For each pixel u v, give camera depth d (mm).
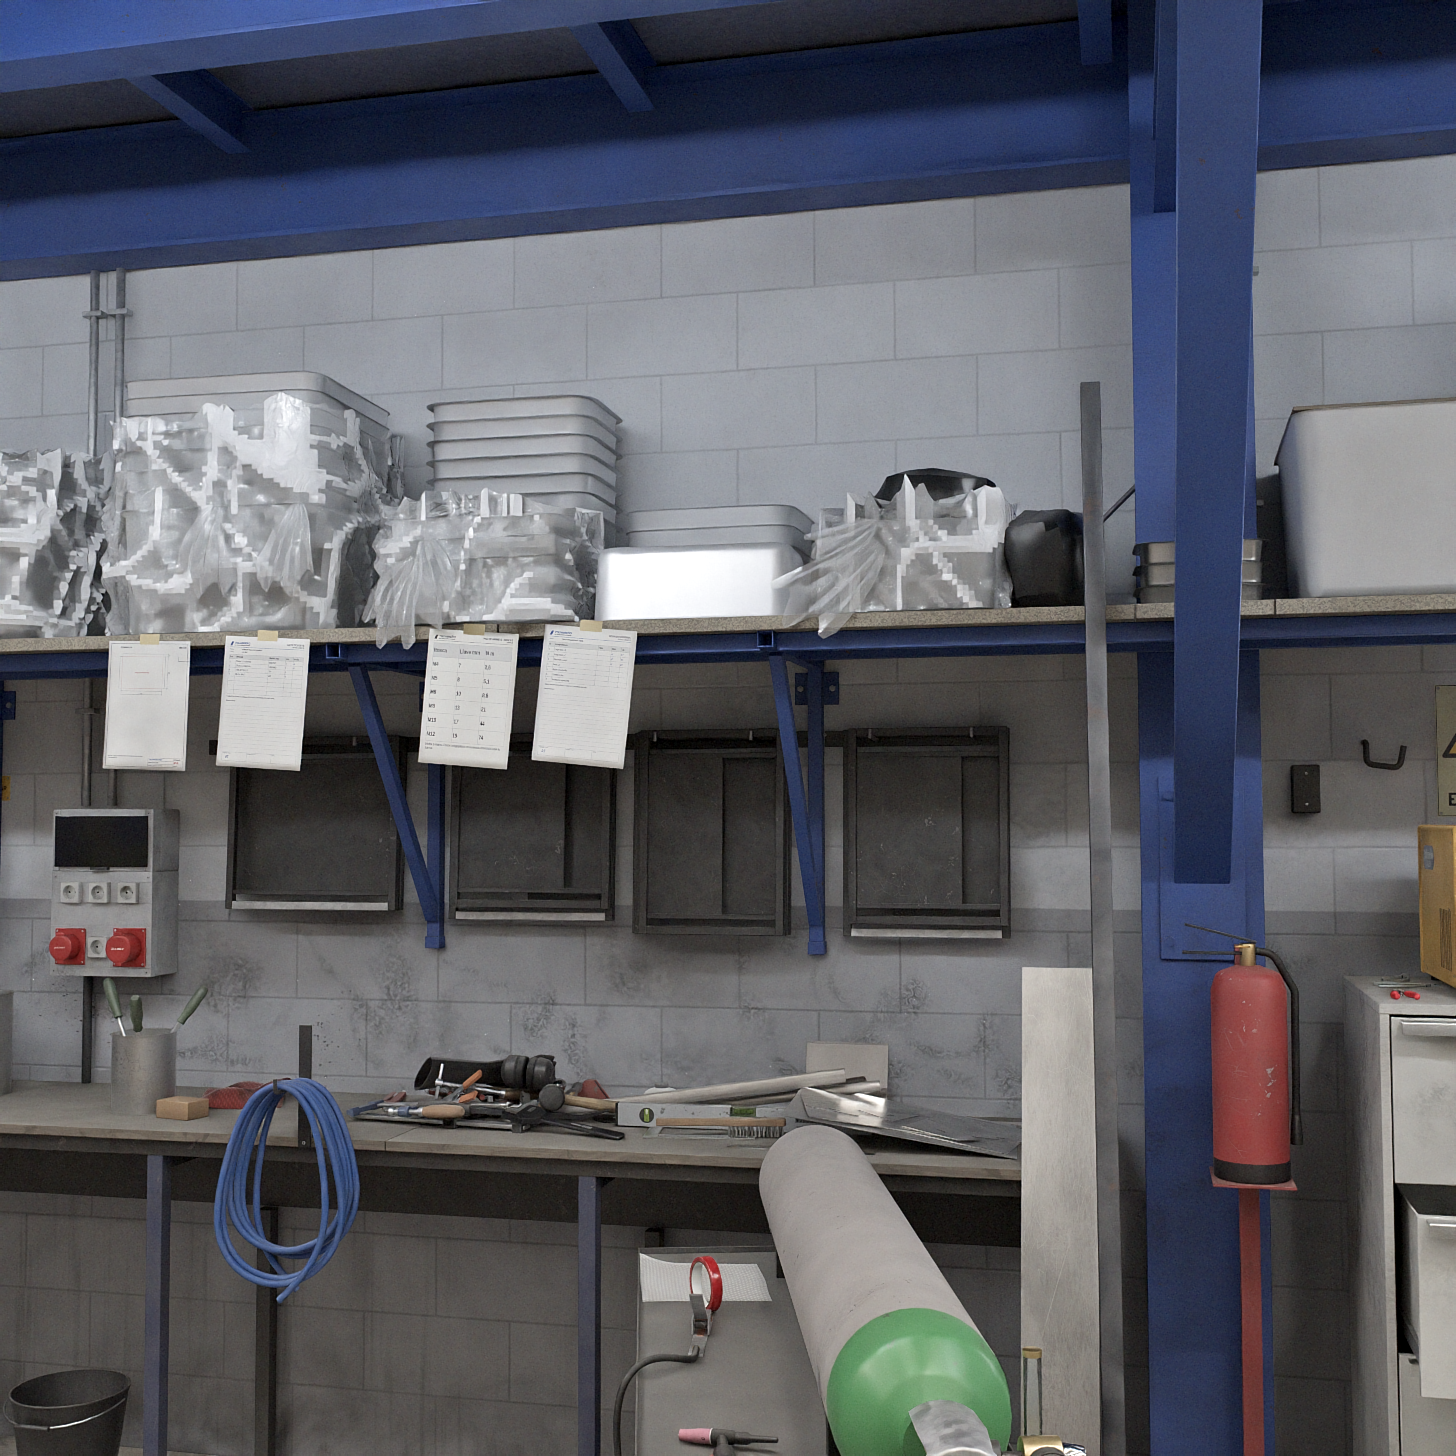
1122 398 4040
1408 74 3835
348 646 3855
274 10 3381
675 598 3645
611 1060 4251
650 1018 4233
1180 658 3308
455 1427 4297
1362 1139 3447
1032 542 3478
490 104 4359
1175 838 3625
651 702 4274
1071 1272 3337
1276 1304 3855
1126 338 4045
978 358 4125
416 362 4474
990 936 3989
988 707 4076
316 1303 4403
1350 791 3874
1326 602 3309
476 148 4362
